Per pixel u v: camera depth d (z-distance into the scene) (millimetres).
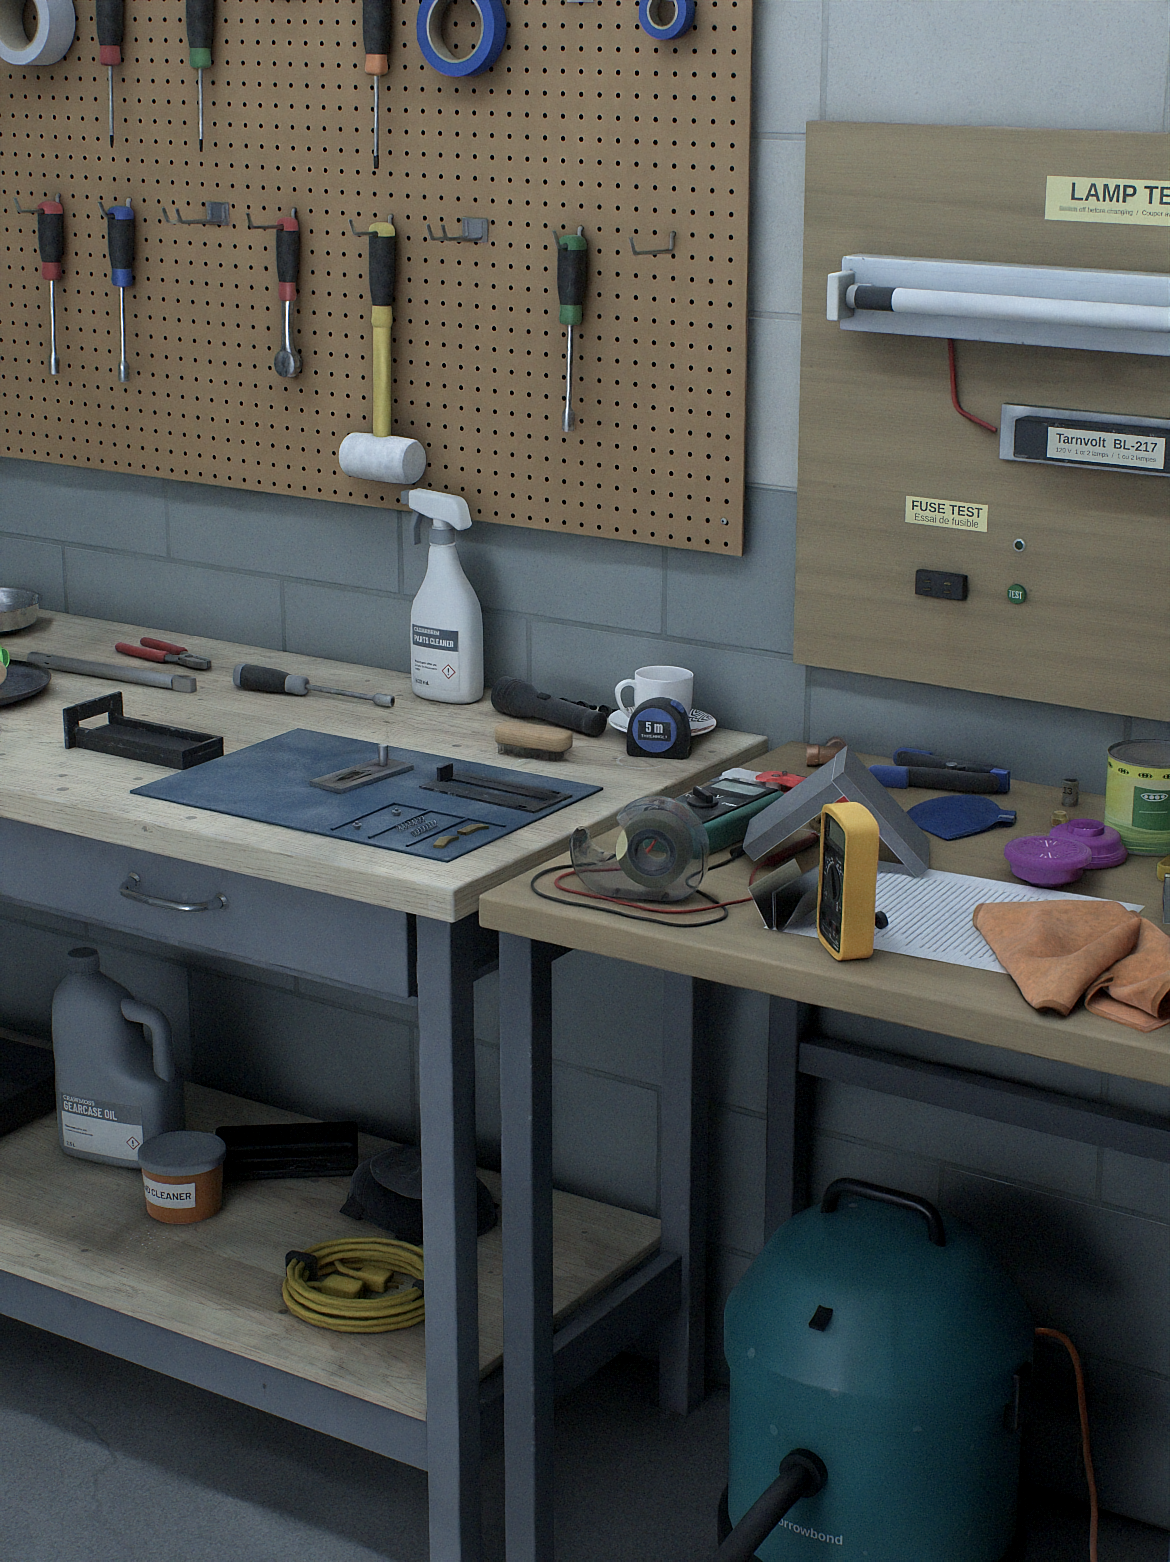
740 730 3179
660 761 3055
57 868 3030
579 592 3257
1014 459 2857
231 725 3201
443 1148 2814
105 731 3127
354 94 3222
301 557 3490
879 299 2826
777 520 3076
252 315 3399
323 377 3361
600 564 3229
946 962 2443
